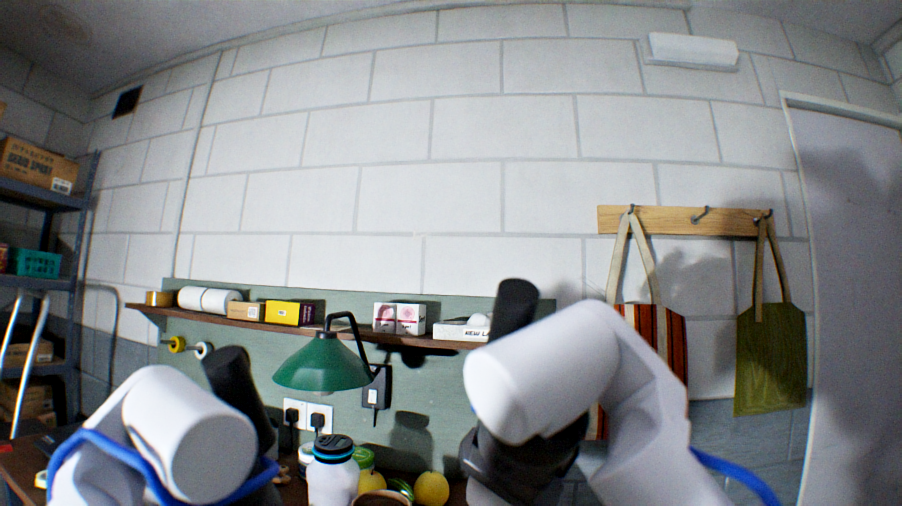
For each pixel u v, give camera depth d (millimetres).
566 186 914
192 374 984
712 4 919
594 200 895
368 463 744
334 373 541
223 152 1140
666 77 918
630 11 976
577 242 885
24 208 1108
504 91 993
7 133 970
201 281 1034
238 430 186
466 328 734
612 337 222
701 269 816
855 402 677
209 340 992
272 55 1185
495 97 994
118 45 1121
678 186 861
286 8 1095
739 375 697
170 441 150
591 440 790
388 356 890
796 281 756
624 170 895
